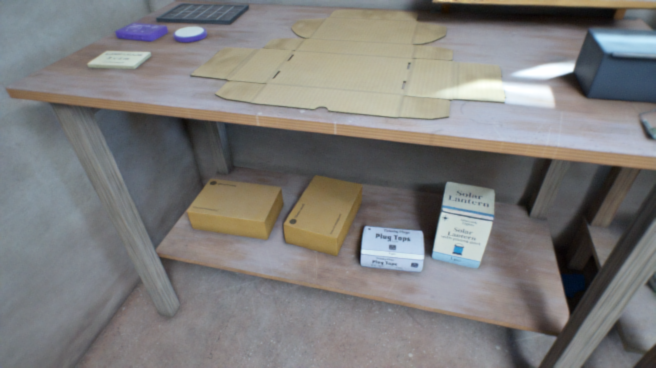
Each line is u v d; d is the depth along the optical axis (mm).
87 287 1136
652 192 621
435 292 1049
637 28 863
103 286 1196
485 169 1274
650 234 624
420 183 1376
